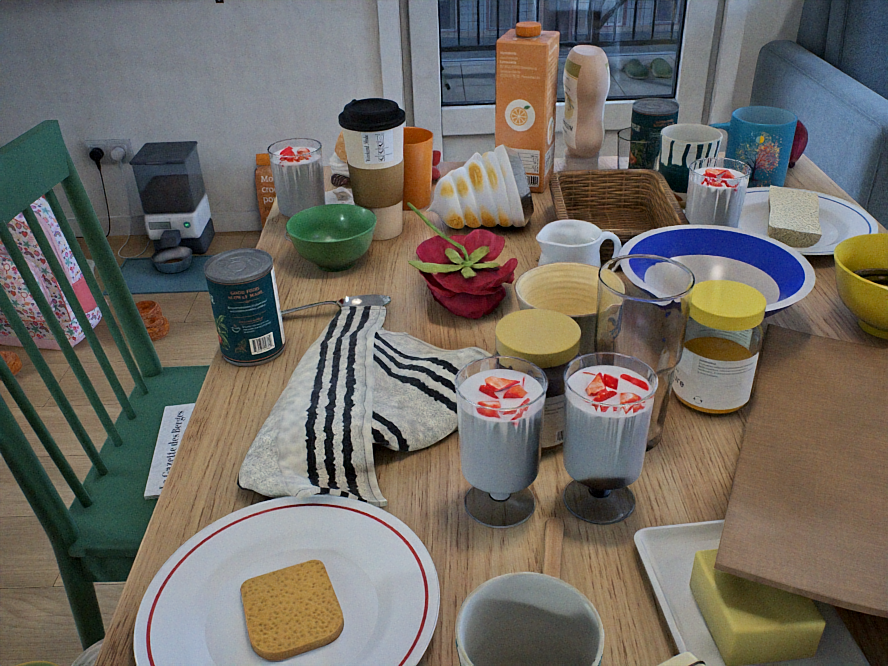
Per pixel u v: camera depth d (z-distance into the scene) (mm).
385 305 909
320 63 2594
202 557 602
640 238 905
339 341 821
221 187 2808
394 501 670
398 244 1067
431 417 737
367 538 616
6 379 974
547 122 1149
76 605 1094
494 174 1035
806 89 2232
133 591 599
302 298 955
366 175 1024
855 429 724
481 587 468
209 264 819
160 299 2491
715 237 919
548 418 688
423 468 702
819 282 953
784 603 522
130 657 552
